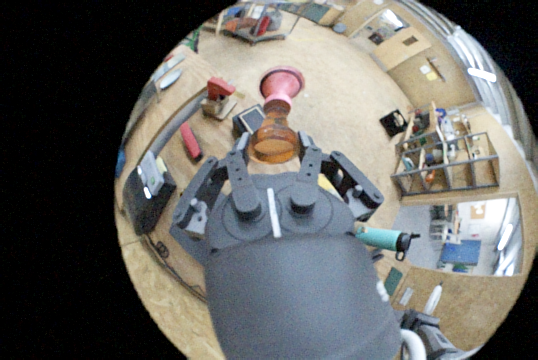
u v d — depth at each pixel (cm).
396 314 20.5
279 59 116.5
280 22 72.2
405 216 219.7
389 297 69.8
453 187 138.5
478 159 80.6
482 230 234.2
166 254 17.6
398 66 246.2
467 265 272.4
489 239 219.7
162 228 18.4
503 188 61.3
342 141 157.2
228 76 83.5
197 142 26.9
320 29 167.9
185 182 25.4
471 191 108.8
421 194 183.0
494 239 197.5
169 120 15.4
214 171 7.5
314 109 140.7
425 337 8.2
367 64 231.7
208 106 24.5
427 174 167.6
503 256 99.7
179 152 23.4
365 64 226.1
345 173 10.0
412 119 260.8
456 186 134.5
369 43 308.2
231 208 5.7
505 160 62.1
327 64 159.9
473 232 270.6
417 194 189.9
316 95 143.5
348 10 105.3
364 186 9.0
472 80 101.1
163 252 16.6
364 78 207.1
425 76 220.7
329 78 157.9
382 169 192.1
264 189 7.0
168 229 20.1
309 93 138.5
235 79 89.3
